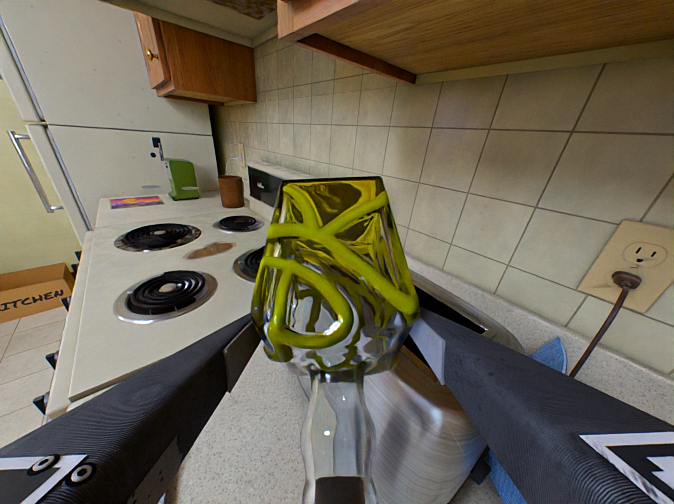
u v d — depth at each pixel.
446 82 0.428
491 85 0.379
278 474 0.265
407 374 0.179
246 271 0.670
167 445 0.057
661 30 0.240
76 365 0.358
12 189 1.592
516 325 0.424
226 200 1.112
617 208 0.310
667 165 0.274
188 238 0.847
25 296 1.558
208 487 0.251
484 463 0.249
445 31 0.281
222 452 0.279
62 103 0.962
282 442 0.293
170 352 0.391
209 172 1.401
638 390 0.326
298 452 0.285
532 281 0.401
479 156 0.416
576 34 0.262
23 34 0.848
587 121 0.312
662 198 0.282
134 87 1.072
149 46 0.868
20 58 0.862
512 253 0.413
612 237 0.316
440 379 0.089
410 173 0.526
